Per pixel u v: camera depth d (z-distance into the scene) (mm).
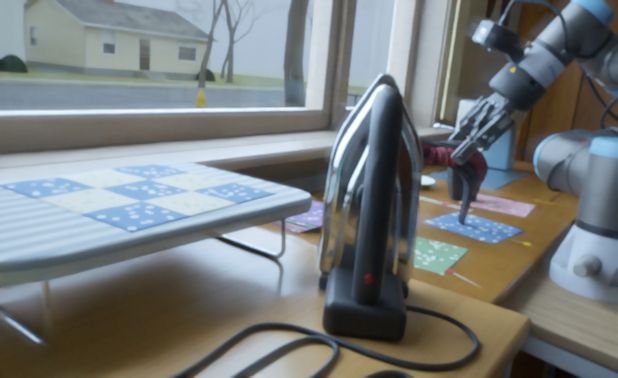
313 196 987
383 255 415
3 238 374
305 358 393
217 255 588
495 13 2002
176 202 503
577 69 2160
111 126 858
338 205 501
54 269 353
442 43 1652
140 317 433
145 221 438
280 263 580
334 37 1322
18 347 375
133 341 396
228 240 633
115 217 442
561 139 808
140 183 567
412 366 389
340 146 497
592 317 616
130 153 807
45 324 367
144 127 911
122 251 392
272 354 387
